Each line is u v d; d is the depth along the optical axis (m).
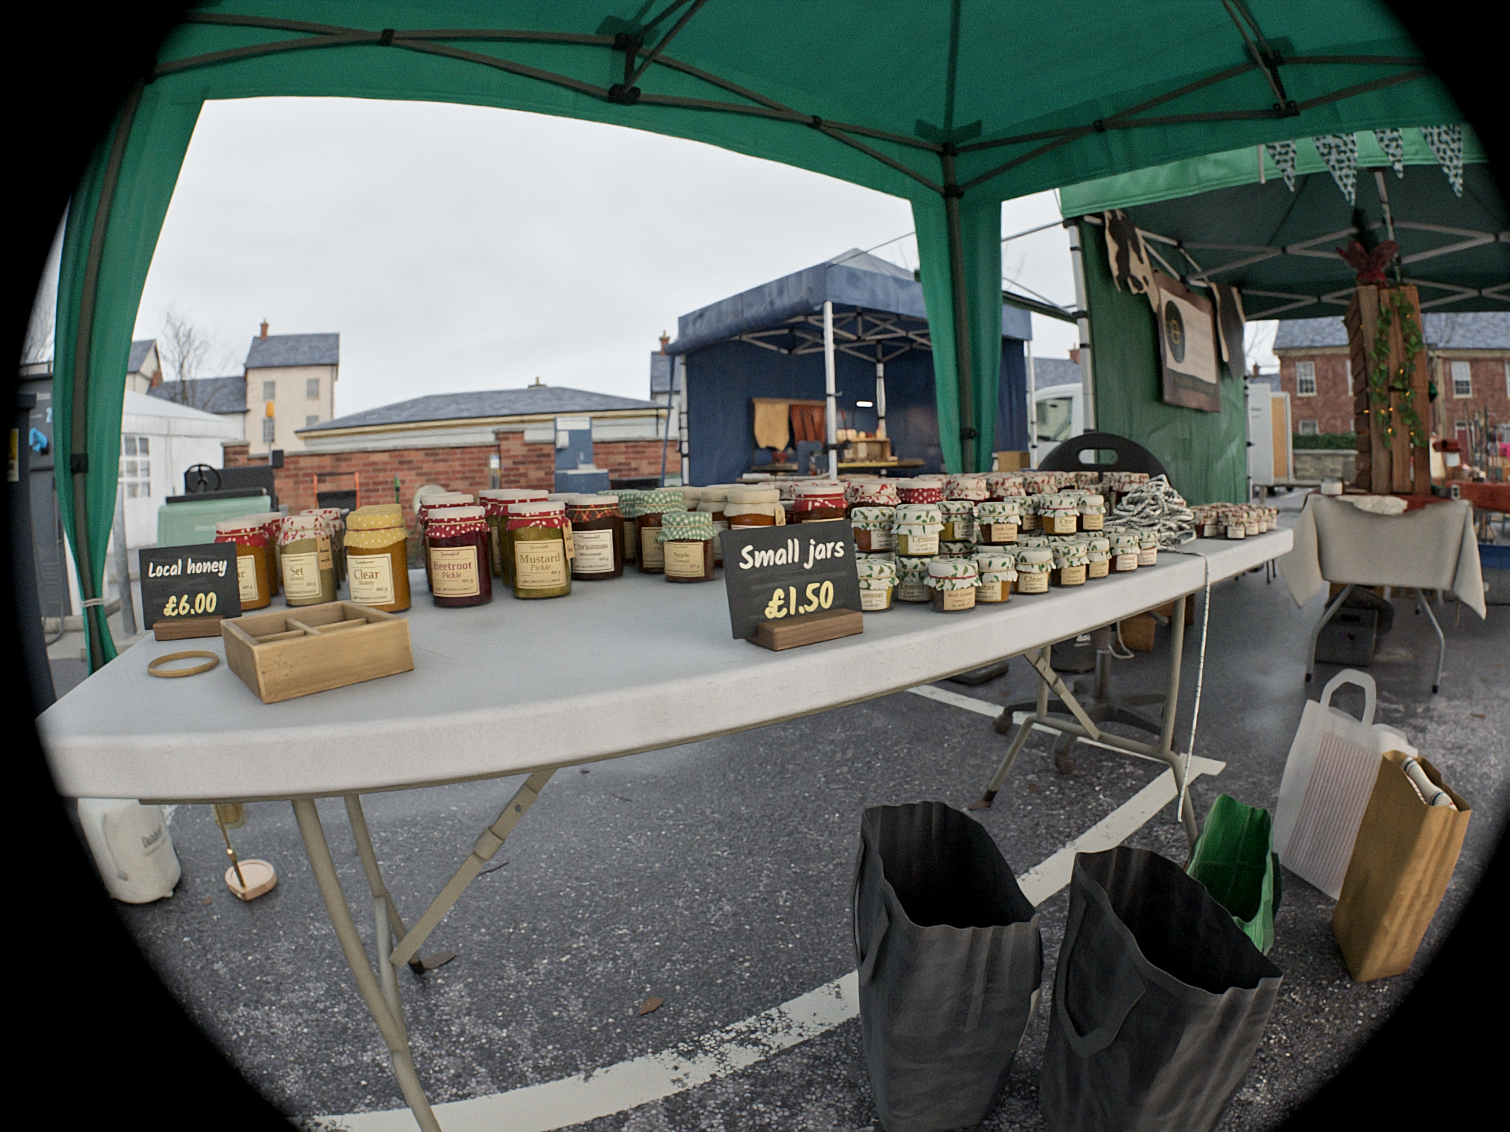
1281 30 1.376
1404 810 0.699
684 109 1.956
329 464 6.730
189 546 0.524
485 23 1.515
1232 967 0.525
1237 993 0.419
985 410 2.729
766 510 0.908
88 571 0.955
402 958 0.657
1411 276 3.300
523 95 1.626
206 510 3.321
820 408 7.144
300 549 0.681
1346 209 3.158
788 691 0.510
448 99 1.484
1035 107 2.282
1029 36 1.897
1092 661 2.705
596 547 0.885
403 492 7.323
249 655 0.366
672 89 1.921
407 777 0.365
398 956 0.655
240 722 0.321
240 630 0.396
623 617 0.670
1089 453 2.826
